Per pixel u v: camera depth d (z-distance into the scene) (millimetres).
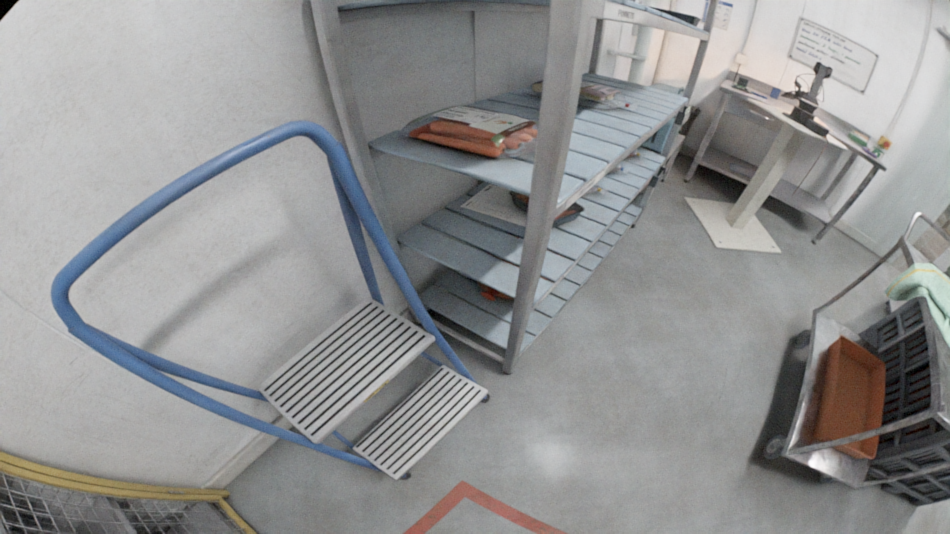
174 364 379
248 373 766
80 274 191
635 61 1179
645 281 1493
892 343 846
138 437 489
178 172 382
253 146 298
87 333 211
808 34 919
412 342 759
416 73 627
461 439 1042
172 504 628
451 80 720
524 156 575
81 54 110
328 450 643
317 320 901
